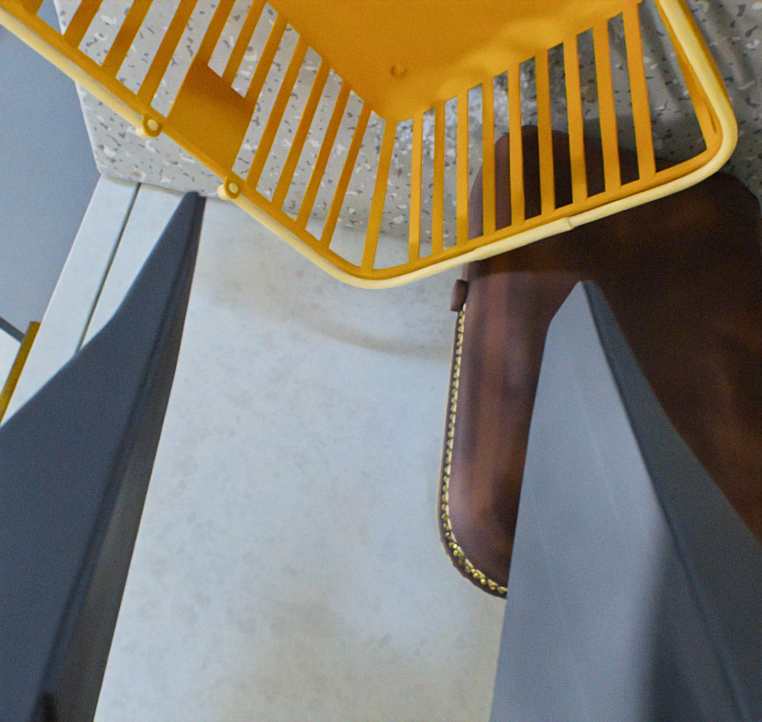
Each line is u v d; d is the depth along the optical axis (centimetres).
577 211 22.7
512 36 26.1
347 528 31.5
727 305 26.7
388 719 28.5
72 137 70.1
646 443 10.0
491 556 21.7
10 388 32.1
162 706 27.5
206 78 23.1
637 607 9.5
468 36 26.6
